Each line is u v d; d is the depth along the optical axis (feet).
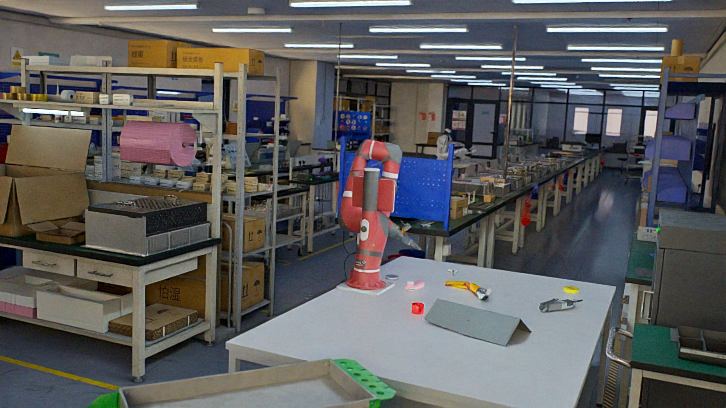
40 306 14.321
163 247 13.085
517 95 86.126
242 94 15.075
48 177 14.356
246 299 16.404
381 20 24.663
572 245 28.824
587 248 28.314
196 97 41.108
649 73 46.534
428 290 11.597
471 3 21.157
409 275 12.589
